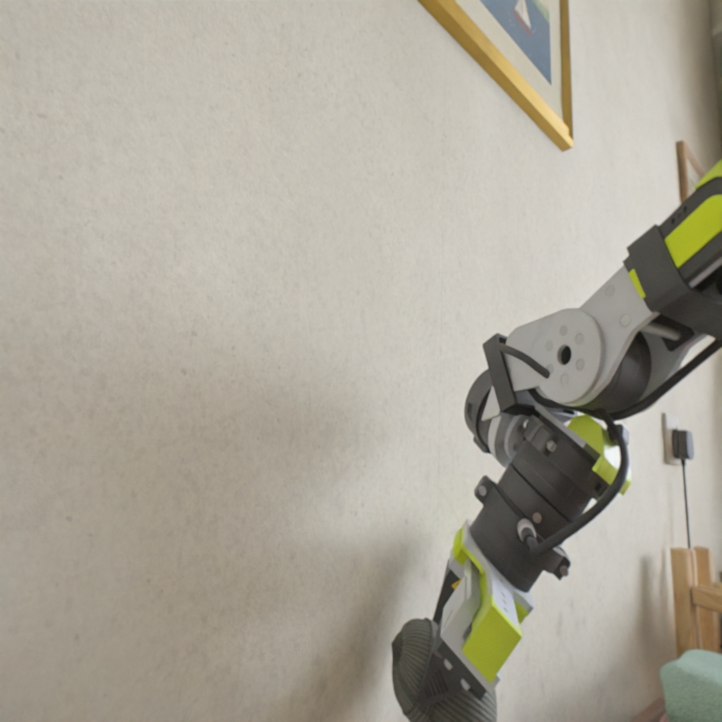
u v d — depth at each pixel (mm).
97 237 275
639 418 832
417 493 434
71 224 267
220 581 303
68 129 271
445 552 452
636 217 930
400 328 441
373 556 391
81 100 277
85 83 279
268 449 336
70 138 271
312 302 375
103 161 281
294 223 371
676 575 769
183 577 288
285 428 347
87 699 250
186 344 304
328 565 360
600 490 305
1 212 246
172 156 310
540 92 666
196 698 286
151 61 307
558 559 313
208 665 293
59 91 269
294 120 381
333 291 391
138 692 266
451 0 526
